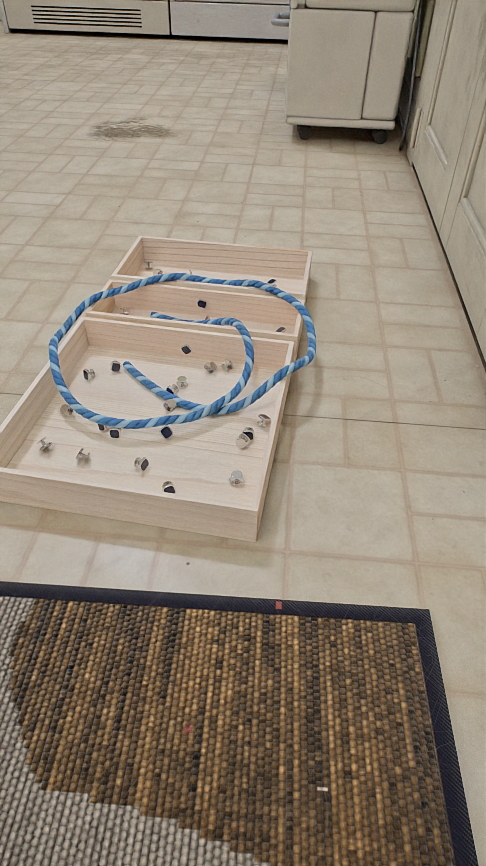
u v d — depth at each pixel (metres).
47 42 2.052
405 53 1.125
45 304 0.739
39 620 0.405
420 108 1.082
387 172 1.127
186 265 0.815
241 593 0.436
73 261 0.827
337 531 0.481
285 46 2.084
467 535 0.481
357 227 0.933
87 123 1.331
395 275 0.815
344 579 0.447
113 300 0.720
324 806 0.325
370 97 1.179
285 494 0.510
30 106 1.428
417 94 1.190
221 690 0.372
